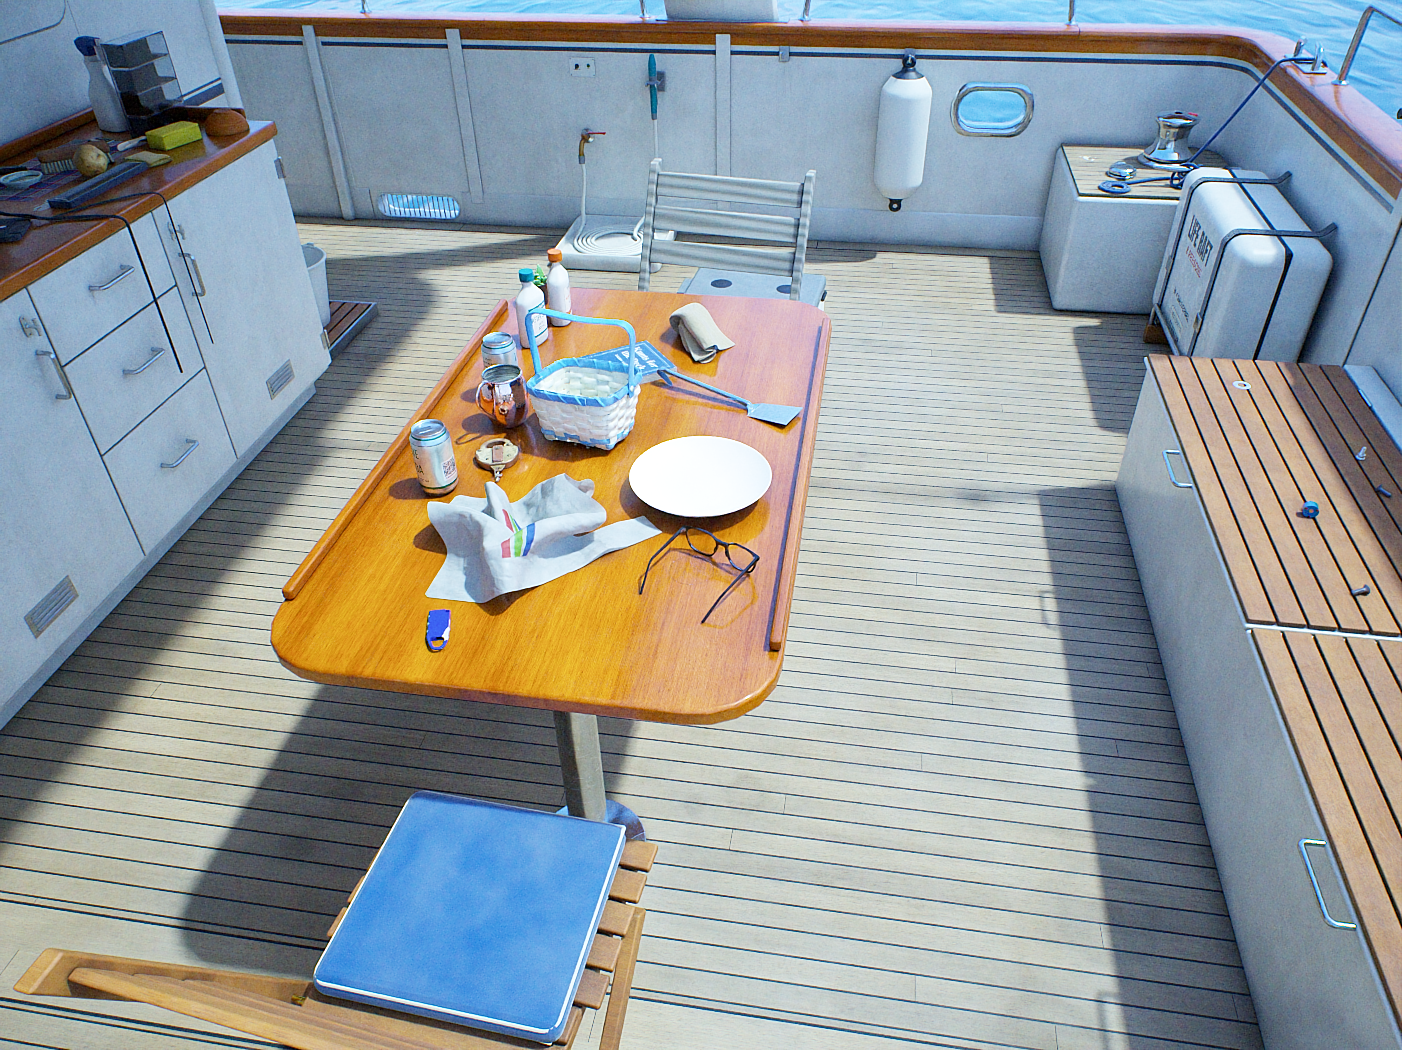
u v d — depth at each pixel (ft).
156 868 6.683
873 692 7.831
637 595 5.057
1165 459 7.805
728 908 6.389
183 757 7.424
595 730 6.050
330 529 5.407
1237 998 5.882
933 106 13.702
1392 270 8.662
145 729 7.645
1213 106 13.075
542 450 6.123
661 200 15.096
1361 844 5.004
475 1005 4.197
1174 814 6.898
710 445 5.965
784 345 7.154
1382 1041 4.497
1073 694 7.783
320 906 6.444
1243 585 6.551
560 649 4.760
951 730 7.517
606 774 7.242
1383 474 7.515
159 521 8.827
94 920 6.384
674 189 9.168
